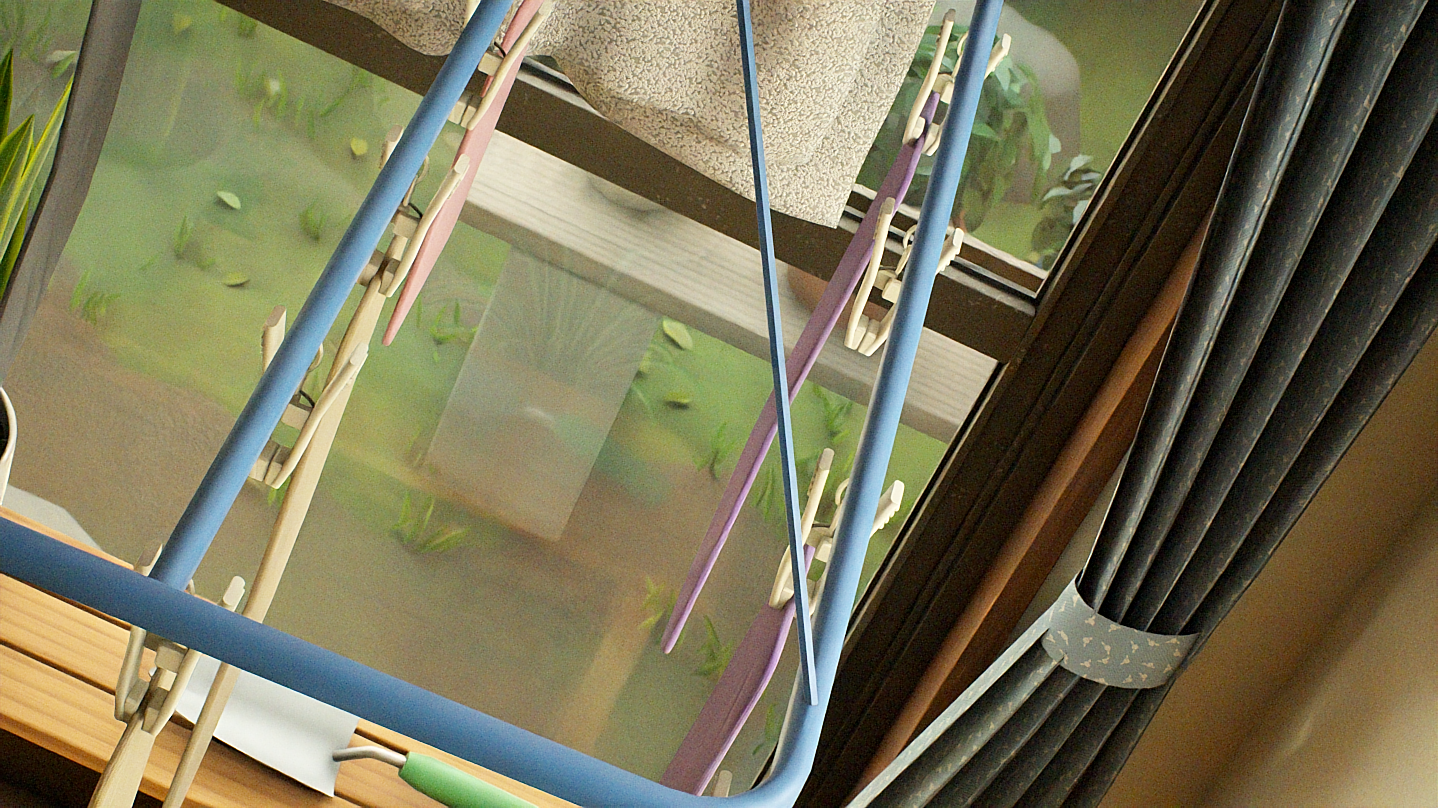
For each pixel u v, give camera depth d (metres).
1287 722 1.740
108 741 1.792
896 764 1.807
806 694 0.731
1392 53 1.371
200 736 1.028
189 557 0.697
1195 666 1.784
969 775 1.771
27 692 1.796
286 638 0.685
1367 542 1.693
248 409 0.745
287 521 0.992
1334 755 1.621
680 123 1.361
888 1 1.299
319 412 0.826
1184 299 1.546
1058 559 1.755
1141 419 1.573
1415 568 1.625
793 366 1.223
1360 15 1.428
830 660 0.747
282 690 1.850
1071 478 1.705
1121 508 1.639
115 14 1.174
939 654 1.889
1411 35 1.434
